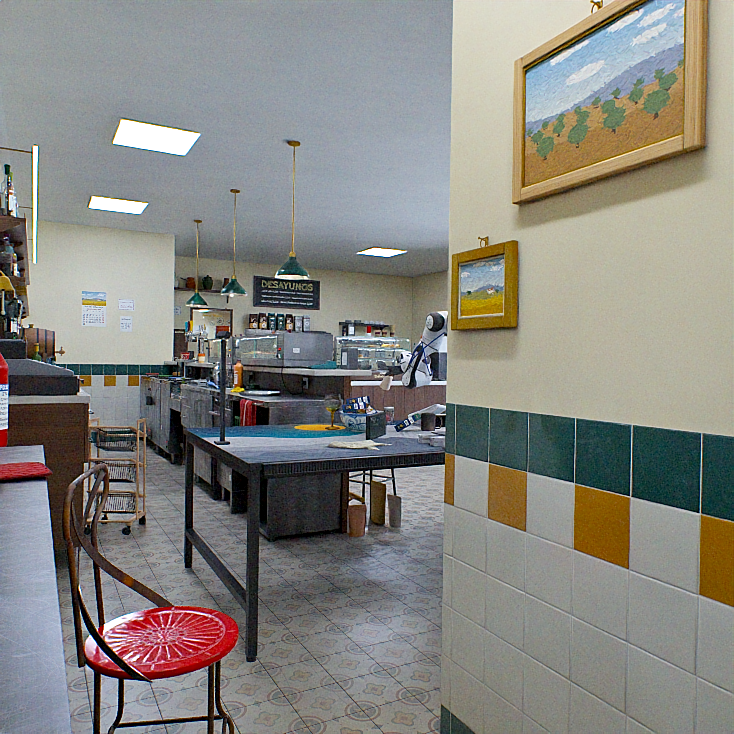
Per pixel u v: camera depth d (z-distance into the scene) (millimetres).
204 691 2160
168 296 8646
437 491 5511
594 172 1322
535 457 1503
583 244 1381
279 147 5058
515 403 1571
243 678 2252
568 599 1406
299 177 5890
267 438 3070
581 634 1371
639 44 1236
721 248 1103
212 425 5043
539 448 1491
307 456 2529
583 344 1378
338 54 3495
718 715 1097
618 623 1286
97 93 4069
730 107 1091
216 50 3472
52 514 3305
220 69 3701
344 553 3715
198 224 8062
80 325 8117
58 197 6787
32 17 3161
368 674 2294
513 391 1578
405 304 12687
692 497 1144
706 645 1118
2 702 485
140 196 6688
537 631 1491
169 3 3016
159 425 7126
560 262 1441
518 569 1551
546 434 1471
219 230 8424
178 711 2036
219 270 10840
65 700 489
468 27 1757
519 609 1546
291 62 3599
